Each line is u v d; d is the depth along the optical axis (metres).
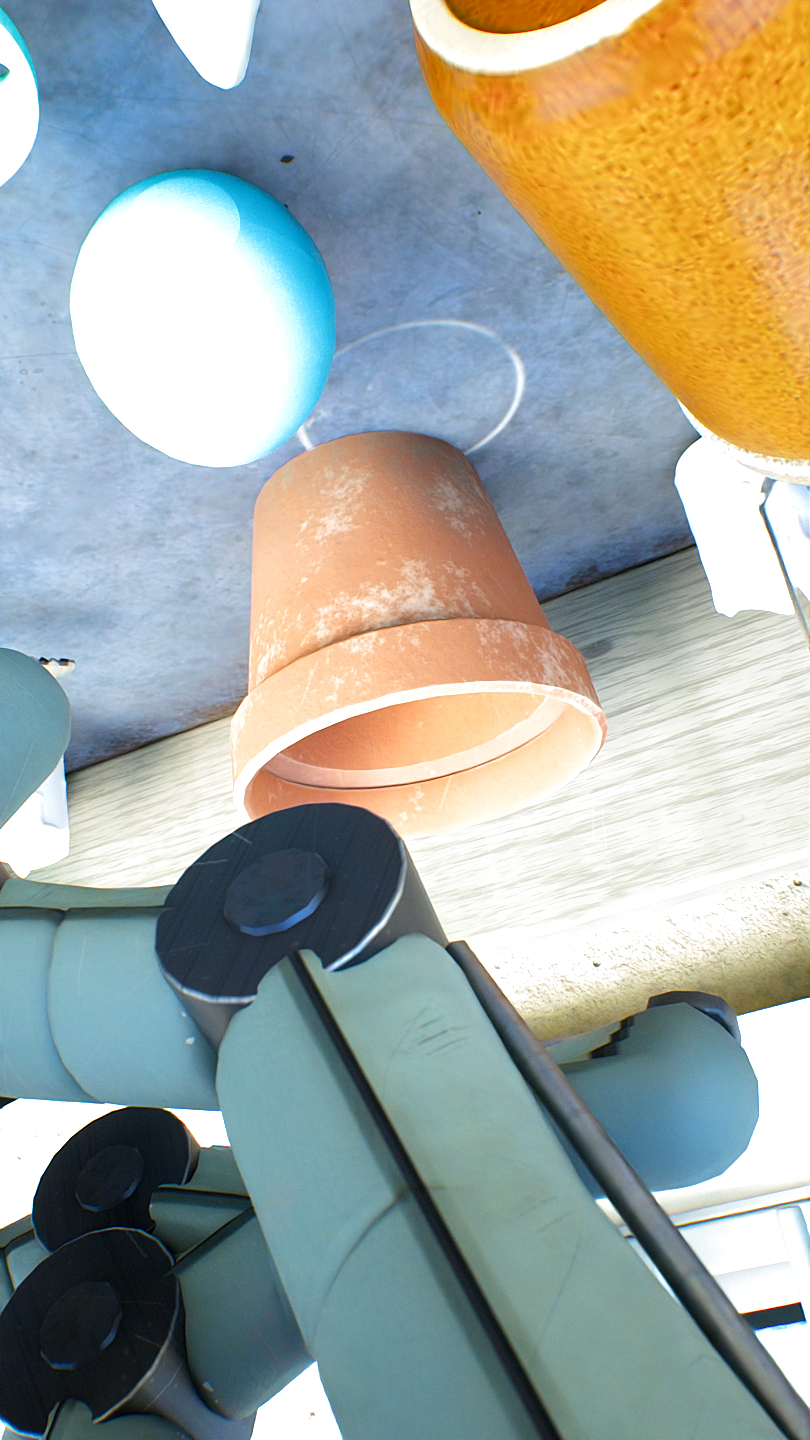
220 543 0.419
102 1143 0.118
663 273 0.218
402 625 0.331
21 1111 0.607
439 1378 0.052
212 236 0.249
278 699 0.337
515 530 0.447
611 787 0.459
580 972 0.526
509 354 0.361
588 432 0.402
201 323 0.252
